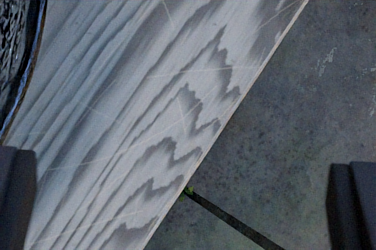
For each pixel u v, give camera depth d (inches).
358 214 4.10
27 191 4.21
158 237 53.82
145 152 20.59
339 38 54.99
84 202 20.47
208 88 20.73
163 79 20.74
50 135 20.59
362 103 54.66
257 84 54.68
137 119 20.65
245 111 54.53
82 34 20.81
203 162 54.24
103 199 20.48
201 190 54.10
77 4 20.87
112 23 20.84
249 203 54.06
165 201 20.49
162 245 53.78
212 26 20.86
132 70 20.75
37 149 20.56
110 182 20.52
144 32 20.83
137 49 20.79
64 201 20.47
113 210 20.46
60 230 20.41
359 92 54.72
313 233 53.96
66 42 20.79
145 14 20.87
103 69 20.74
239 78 20.76
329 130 54.49
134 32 20.83
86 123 20.63
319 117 54.55
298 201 54.10
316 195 54.14
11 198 4.14
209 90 20.73
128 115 20.66
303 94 54.66
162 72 20.75
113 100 20.68
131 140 20.61
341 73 54.80
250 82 20.77
